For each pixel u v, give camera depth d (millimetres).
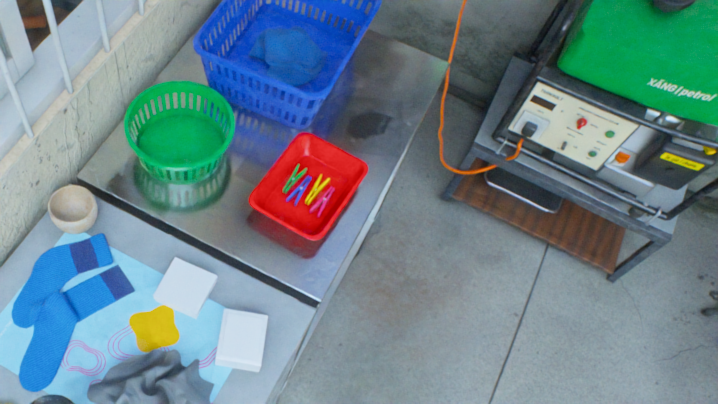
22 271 1111
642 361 1961
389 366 1943
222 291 1101
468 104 2409
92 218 1099
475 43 2238
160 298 1064
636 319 2026
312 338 1978
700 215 2209
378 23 2395
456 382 1924
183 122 1258
